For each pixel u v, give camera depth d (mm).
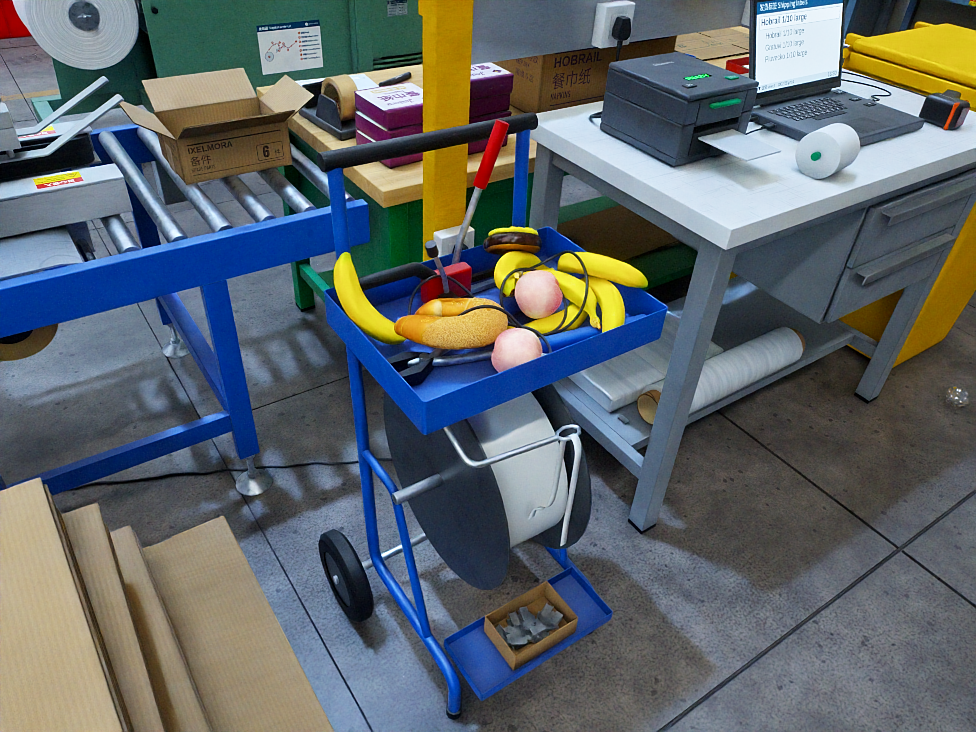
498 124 1121
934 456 2095
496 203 1887
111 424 2011
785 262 1793
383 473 1332
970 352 2511
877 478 2013
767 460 2044
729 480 1976
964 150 1619
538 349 1044
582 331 1140
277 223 1510
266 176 1691
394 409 1419
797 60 1719
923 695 1526
